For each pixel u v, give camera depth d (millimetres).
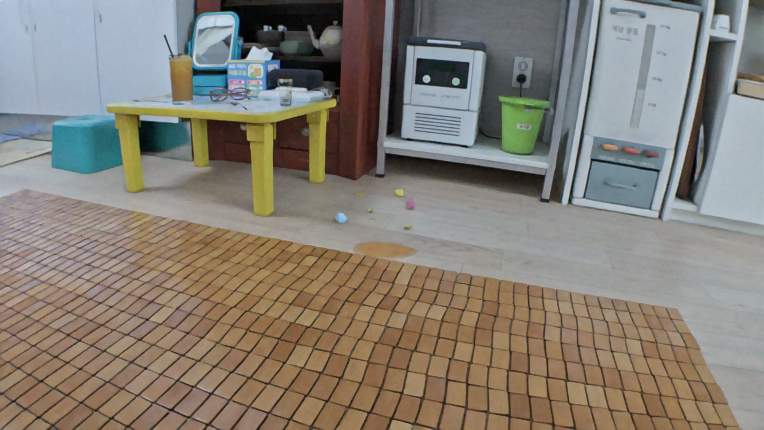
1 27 1686
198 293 770
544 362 637
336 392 563
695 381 588
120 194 1258
